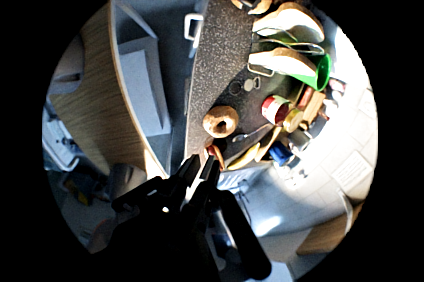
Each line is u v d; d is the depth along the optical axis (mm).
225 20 101
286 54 73
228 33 119
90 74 139
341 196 144
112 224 188
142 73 557
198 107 204
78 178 872
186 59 763
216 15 93
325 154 261
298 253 126
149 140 1235
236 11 89
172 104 1023
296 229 292
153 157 445
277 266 129
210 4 78
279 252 199
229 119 213
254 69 173
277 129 290
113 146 324
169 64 752
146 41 469
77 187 874
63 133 337
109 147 320
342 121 185
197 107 204
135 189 68
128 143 341
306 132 364
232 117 210
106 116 242
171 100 991
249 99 220
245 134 283
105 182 1344
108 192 316
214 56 144
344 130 178
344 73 87
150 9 346
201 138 262
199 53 136
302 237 201
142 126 831
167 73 802
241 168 452
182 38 622
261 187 647
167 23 490
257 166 491
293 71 121
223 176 466
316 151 307
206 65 153
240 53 147
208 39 122
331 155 232
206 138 267
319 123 294
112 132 286
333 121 226
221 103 211
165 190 68
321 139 285
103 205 1163
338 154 201
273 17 61
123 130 299
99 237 114
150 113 779
